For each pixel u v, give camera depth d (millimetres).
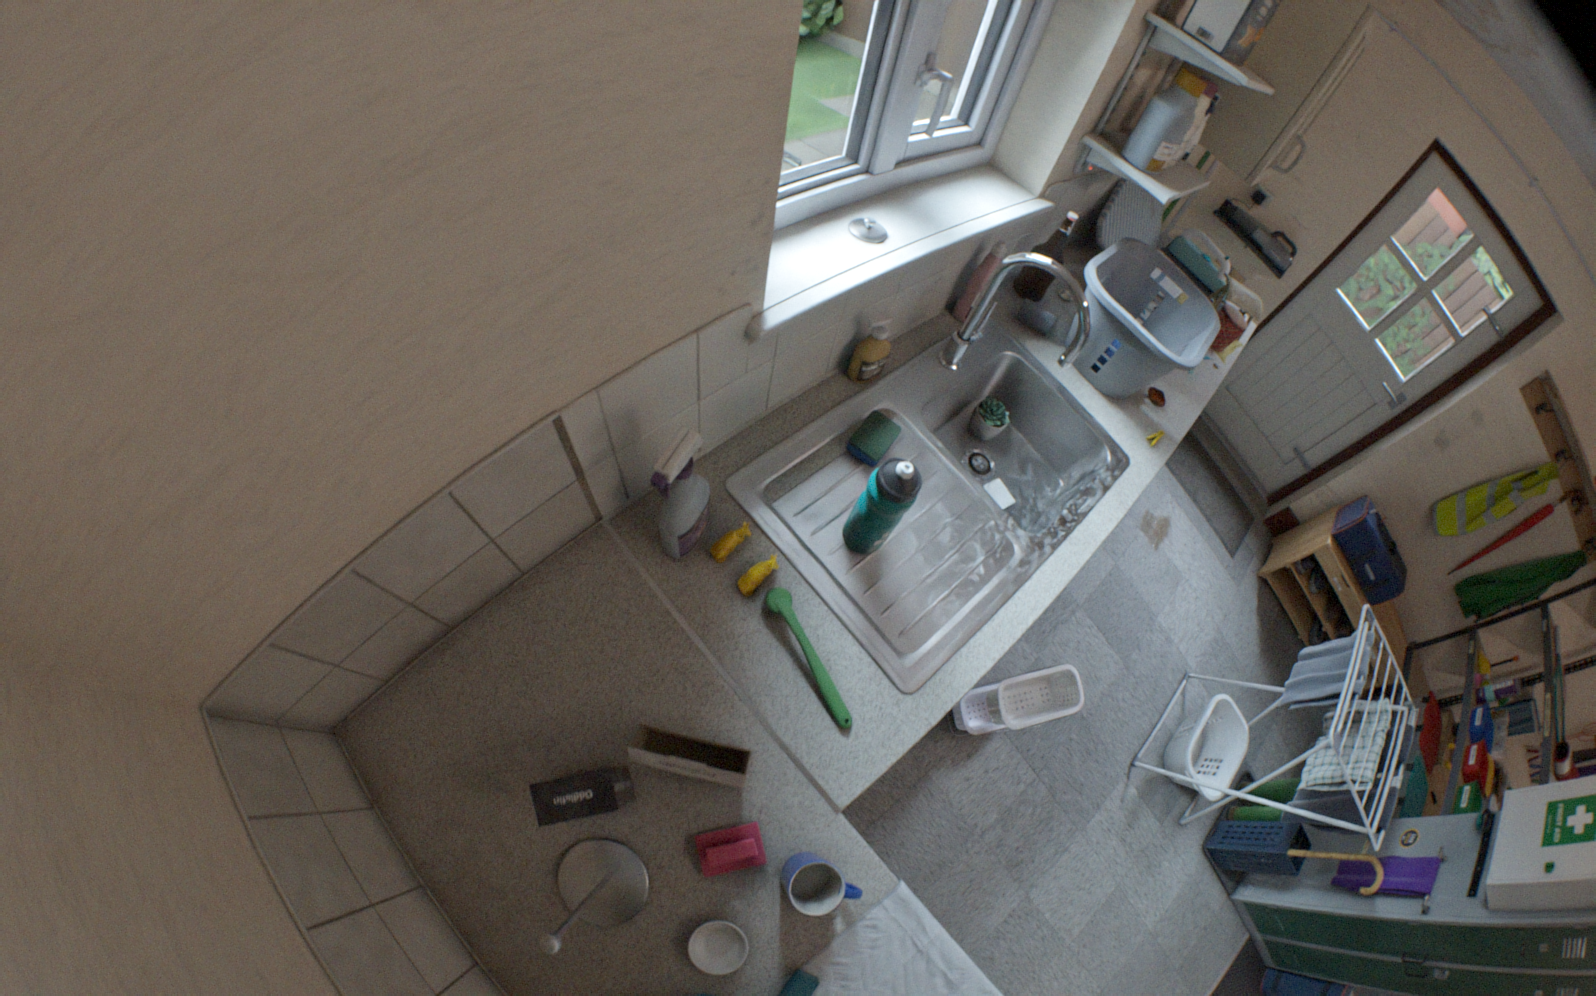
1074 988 1479
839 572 908
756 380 865
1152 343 826
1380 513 1426
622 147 365
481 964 691
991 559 931
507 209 353
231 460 334
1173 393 1099
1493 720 843
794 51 350
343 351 351
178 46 82
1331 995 1014
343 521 498
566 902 727
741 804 794
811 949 734
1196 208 1487
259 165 184
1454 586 1104
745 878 762
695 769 658
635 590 878
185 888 312
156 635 369
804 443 967
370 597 617
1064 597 1899
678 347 660
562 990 693
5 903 109
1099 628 1872
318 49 149
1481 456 796
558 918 727
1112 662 1836
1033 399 1116
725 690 841
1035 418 1145
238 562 413
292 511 431
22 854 148
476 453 579
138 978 197
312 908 466
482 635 843
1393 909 762
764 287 675
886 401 1006
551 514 786
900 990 715
